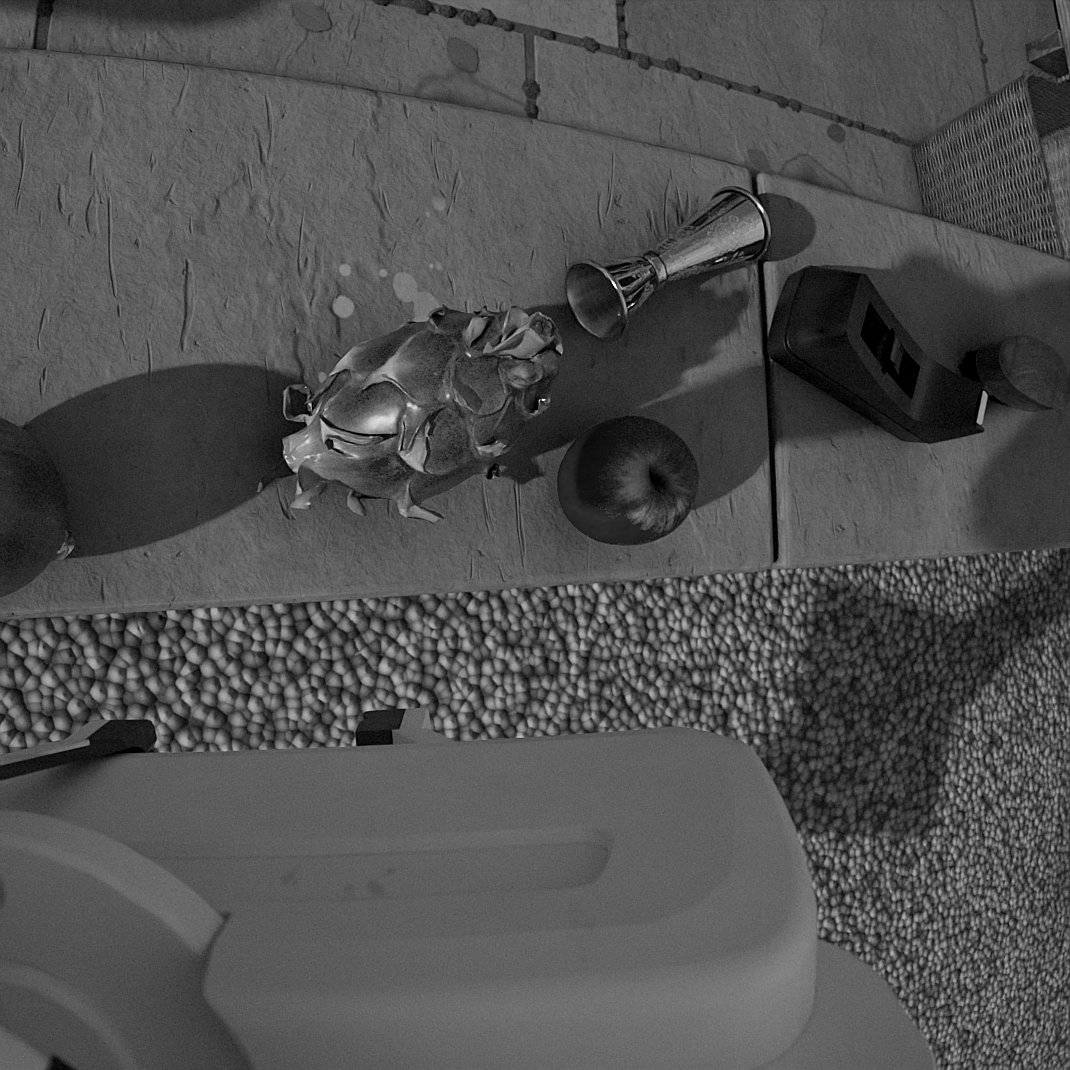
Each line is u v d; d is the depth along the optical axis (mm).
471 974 82
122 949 85
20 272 330
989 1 1591
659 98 1171
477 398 330
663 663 1032
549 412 445
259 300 378
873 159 1377
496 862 109
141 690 764
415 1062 79
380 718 188
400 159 409
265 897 101
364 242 401
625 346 467
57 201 337
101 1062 84
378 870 108
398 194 409
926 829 1258
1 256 326
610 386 462
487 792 125
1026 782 1386
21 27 791
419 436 331
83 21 823
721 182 502
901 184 1409
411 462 336
